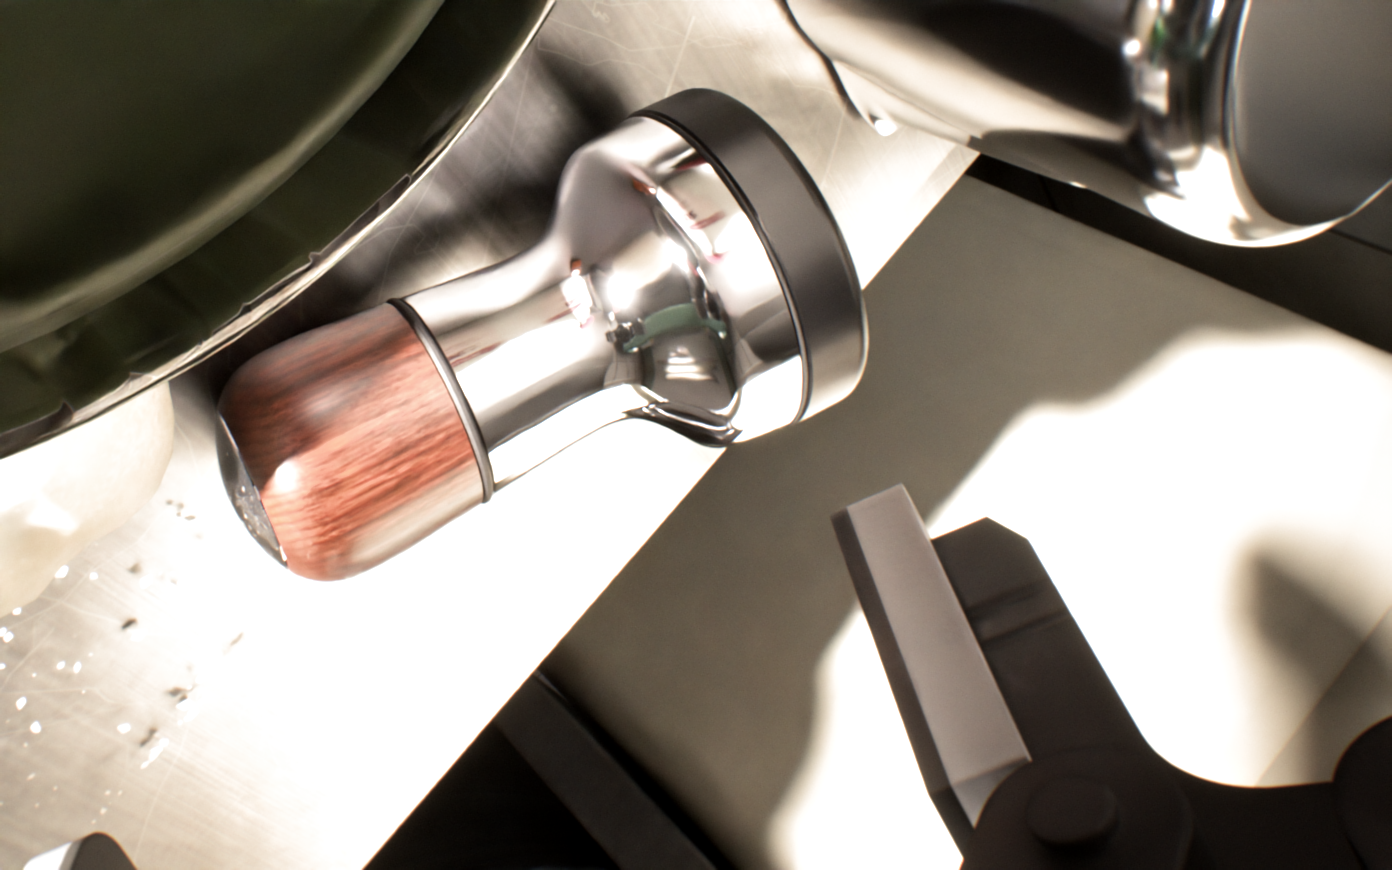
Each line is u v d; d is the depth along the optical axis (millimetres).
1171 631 357
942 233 464
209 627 236
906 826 361
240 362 222
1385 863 73
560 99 238
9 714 221
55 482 168
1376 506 350
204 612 234
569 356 207
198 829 250
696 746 403
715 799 393
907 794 366
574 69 237
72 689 226
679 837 395
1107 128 201
